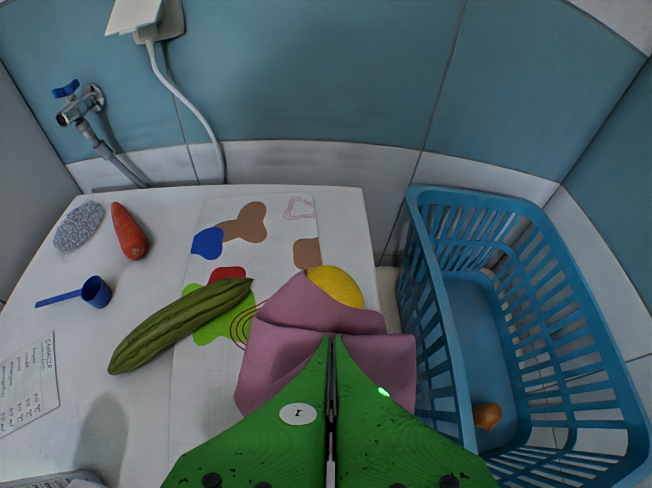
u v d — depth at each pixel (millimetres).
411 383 219
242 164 408
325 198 371
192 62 258
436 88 292
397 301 534
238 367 219
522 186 419
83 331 216
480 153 372
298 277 228
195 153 383
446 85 286
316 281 225
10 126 214
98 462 136
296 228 329
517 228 526
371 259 308
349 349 145
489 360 450
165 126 334
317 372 93
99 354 204
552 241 372
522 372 393
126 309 243
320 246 316
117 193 371
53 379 172
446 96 300
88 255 284
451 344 239
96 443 147
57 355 191
